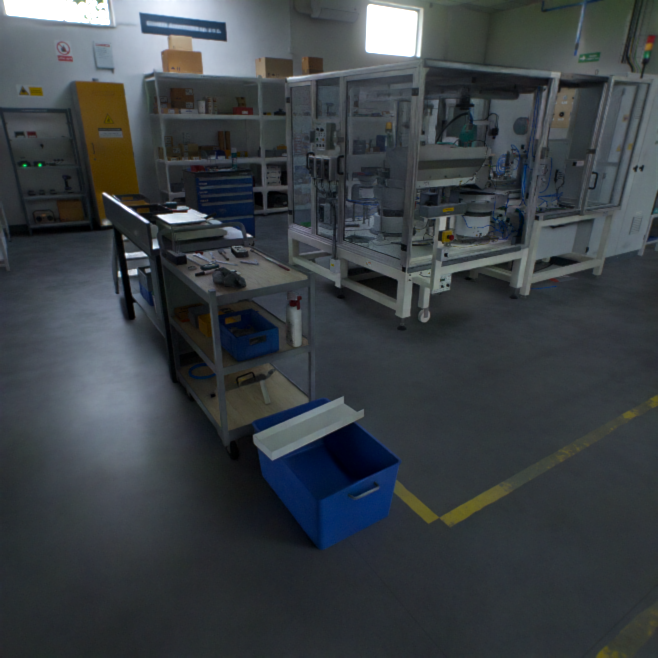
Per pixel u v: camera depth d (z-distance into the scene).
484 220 4.090
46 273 4.992
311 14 8.020
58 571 1.700
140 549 1.789
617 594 1.633
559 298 4.393
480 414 2.634
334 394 2.816
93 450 2.323
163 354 3.282
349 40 8.568
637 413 2.654
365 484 1.763
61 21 6.284
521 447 2.368
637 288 4.676
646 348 3.426
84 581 1.664
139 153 7.335
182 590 1.634
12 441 2.384
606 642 1.482
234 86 7.761
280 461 1.882
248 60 7.744
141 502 2.009
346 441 2.148
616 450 2.353
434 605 1.590
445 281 3.764
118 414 2.608
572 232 4.927
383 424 2.539
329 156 3.977
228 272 2.016
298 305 2.123
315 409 2.098
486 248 4.077
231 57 7.589
